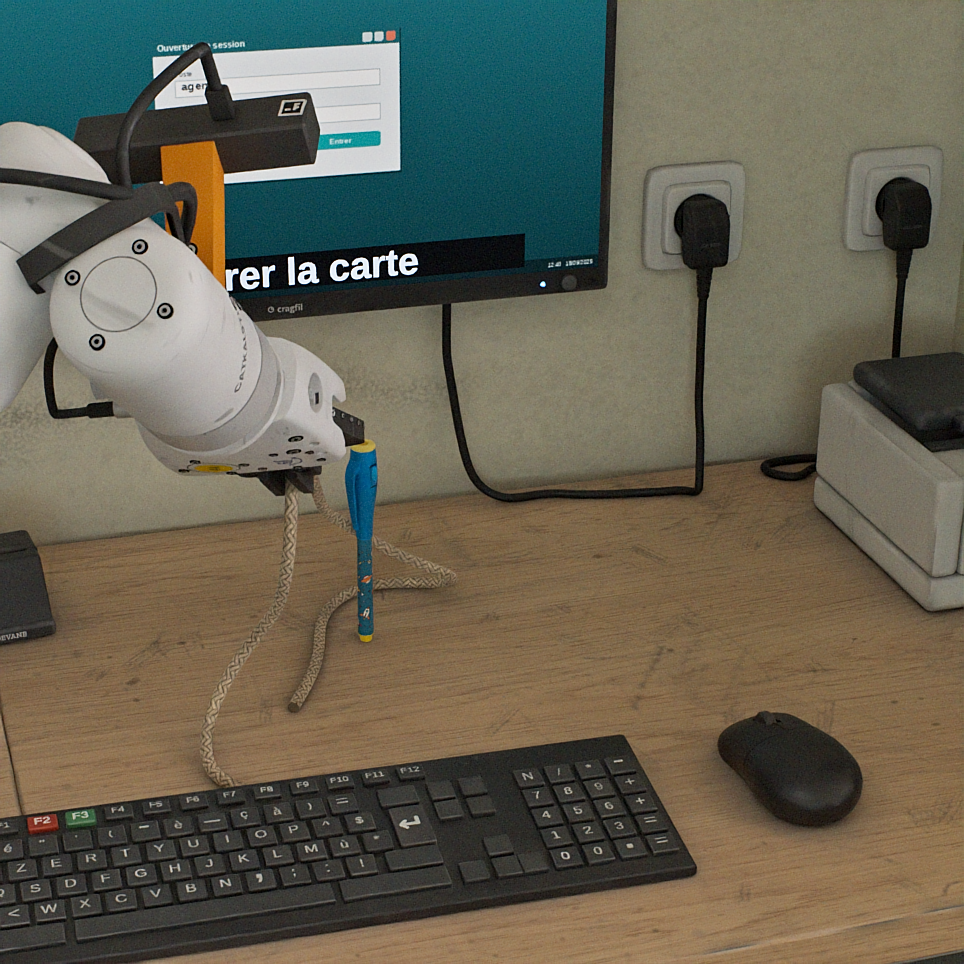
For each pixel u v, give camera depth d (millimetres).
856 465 1567
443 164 1522
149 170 1094
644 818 1229
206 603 1501
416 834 1210
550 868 1193
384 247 1533
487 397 1656
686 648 1448
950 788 1291
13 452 1558
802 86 1630
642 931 1157
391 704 1376
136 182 1100
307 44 1457
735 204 1643
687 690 1396
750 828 1249
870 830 1248
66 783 1286
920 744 1337
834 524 1629
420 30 1477
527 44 1505
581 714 1366
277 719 1357
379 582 1518
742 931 1158
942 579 1482
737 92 1616
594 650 1444
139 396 972
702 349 1658
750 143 1636
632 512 1645
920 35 1643
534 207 1556
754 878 1203
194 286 949
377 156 1505
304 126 1071
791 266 1690
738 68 1608
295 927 1144
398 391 1631
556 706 1375
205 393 995
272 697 1382
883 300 1728
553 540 1599
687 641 1457
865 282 1717
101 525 1602
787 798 1238
